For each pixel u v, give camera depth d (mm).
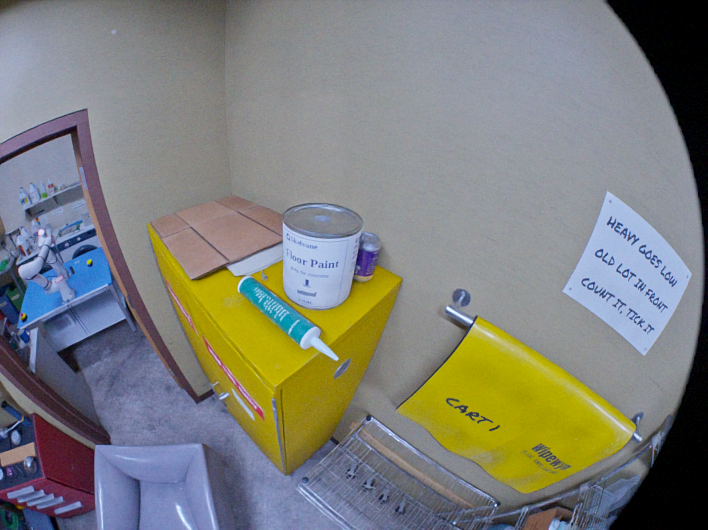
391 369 822
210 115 931
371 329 643
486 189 395
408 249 606
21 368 700
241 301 557
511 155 323
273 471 1376
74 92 484
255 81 754
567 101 174
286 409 486
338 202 726
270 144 845
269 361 427
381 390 912
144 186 885
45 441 639
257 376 434
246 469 1375
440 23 277
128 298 1237
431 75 366
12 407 536
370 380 944
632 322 146
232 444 1535
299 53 568
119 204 838
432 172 476
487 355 409
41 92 380
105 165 723
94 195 740
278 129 782
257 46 661
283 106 717
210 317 534
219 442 1536
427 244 558
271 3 516
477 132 358
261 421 669
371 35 401
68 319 1954
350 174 651
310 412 650
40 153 1922
